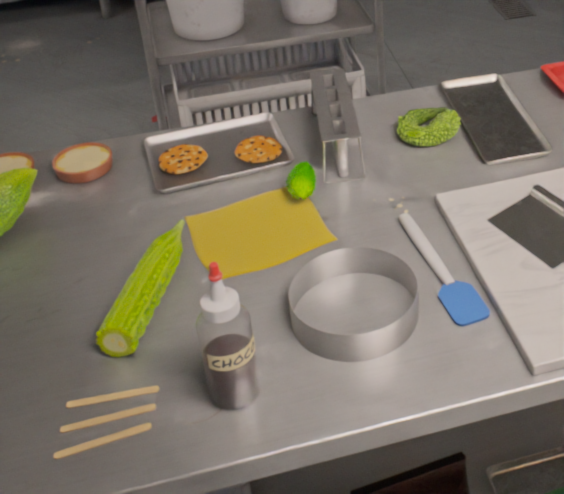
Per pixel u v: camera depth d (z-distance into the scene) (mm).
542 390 1203
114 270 1403
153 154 1676
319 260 1353
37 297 1353
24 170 1482
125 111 3571
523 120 1760
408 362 1233
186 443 1124
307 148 1689
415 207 1530
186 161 1629
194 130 1728
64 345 1269
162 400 1183
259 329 1290
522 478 1855
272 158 1643
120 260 1423
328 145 1697
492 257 1386
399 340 1252
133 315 1256
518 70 3815
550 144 1662
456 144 1694
